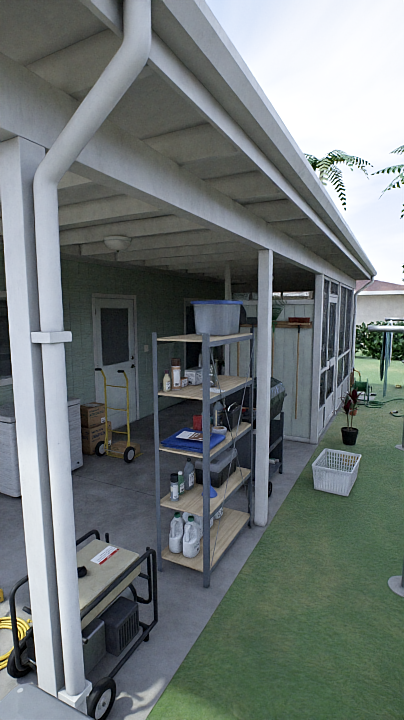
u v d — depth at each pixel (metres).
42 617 1.227
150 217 3.308
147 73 1.059
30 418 1.130
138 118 1.591
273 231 3.035
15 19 1.025
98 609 1.782
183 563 2.621
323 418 5.914
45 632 1.230
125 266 5.727
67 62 1.148
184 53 1.078
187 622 2.261
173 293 7.321
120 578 1.845
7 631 2.186
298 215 2.748
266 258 2.990
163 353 7.130
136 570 2.041
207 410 2.382
